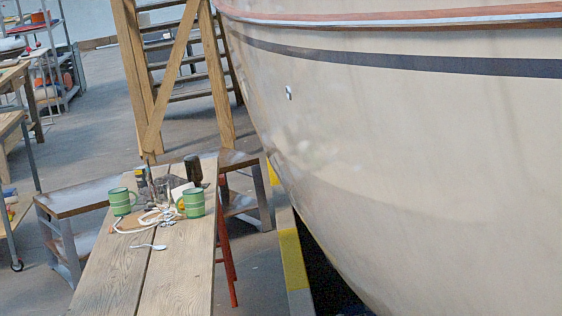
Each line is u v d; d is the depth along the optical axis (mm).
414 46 2191
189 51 13105
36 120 10935
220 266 6089
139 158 9372
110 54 18003
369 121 2582
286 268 5561
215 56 8427
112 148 10032
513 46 1827
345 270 3703
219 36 10043
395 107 2389
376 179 2686
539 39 1748
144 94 9255
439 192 2320
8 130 7059
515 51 1825
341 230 3309
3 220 6610
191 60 10331
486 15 1833
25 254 7056
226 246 5437
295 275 5432
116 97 13127
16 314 5917
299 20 2824
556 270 1969
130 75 8425
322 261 10904
